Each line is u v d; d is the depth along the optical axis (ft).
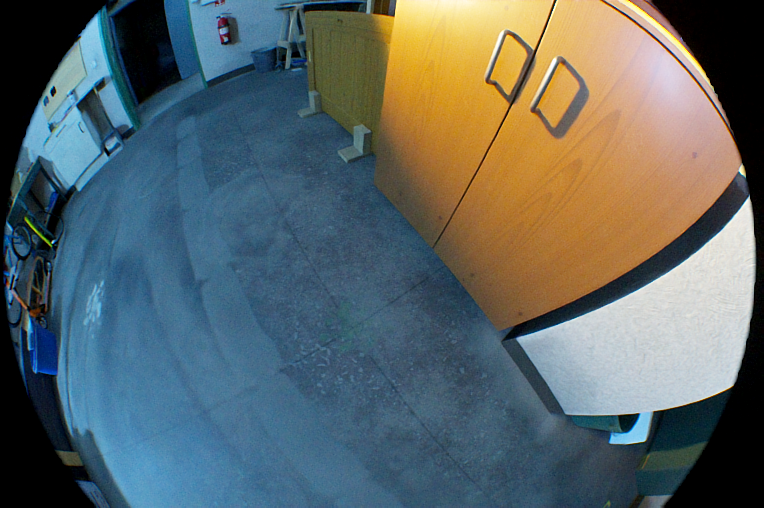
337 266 2.477
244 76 5.198
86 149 2.122
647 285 0.668
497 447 1.694
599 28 0.242
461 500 1.390
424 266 2.579
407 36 1.100
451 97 1.211
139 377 1.506
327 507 1.300
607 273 0.864
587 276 1.001
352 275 2.448
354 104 2.958
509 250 1.507
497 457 1.635
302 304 2.250
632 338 0.814
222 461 1.351
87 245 2.044
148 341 1.748
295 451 1.569
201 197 2.743
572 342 1.343
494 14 0.593
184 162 3.100
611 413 1.004
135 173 2.966
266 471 1.411
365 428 1.767
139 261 2.167
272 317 2.152
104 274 1.933
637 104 0.340
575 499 1.088
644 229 0.576
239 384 1.789
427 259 2.623
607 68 0.363
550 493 1.271
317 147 3.365
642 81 0.244
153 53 5.848
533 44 0.580
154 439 1.192
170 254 2.294
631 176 0.549
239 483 1.264
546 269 1.276
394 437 1.744
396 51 1.269
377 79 2.263
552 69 0.550
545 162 0.953
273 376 1.884
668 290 0.525
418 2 0.818
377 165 2.451
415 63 1.231
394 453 1.665
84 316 1.503
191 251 2.346
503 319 1.906
